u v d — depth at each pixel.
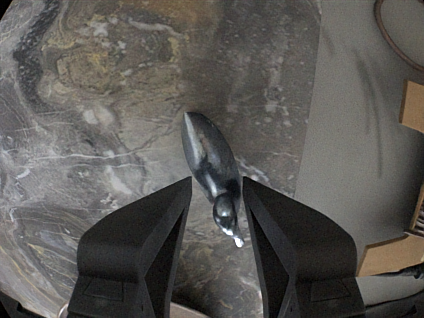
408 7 0.119
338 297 0.065
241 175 0.150
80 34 0.121
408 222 0.170
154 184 0.150
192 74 0.131
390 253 0.149
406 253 0.151
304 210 0.095
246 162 0.147
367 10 0.122
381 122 0.143
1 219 0.155
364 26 0.125
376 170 0.154
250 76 0.132
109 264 0.069
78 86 0.130
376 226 0.168
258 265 0.113
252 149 0.145
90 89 0.131
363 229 0.168
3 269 0.173
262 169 0.149
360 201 0.161
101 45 0.123
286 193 0.155
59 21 0.117
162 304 0.097
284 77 0.133
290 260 0.073
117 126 0.138
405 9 0.119
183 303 0.152
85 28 0.120
